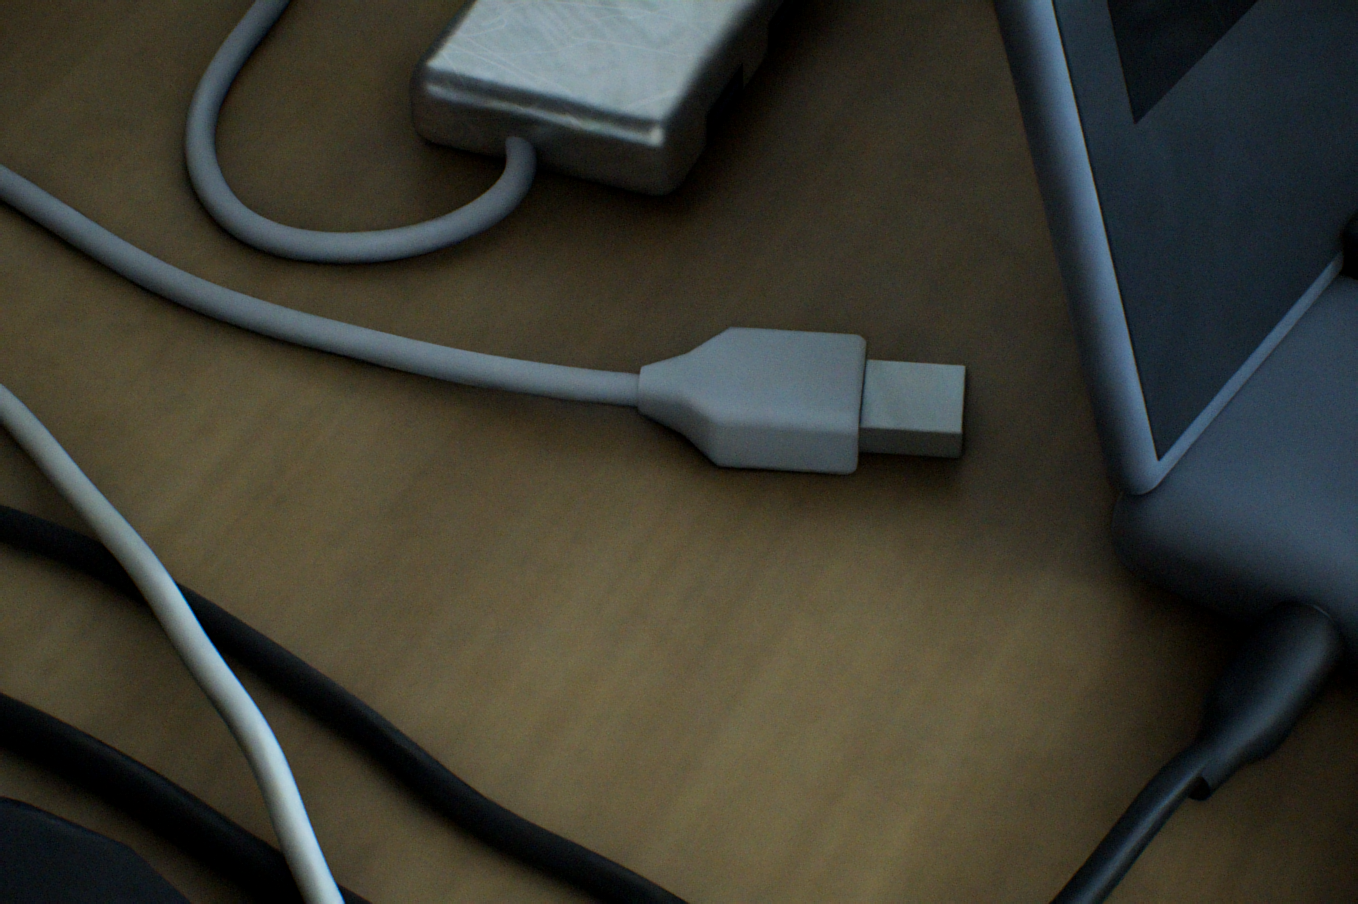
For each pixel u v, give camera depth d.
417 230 0.406
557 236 0.412
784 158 0.423
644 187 0.412
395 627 0.361
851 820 0.340
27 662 0.357
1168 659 0.357
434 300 0.402
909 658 0.358
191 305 0.399
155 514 0.375
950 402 0.378
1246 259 0.360
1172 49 0.340
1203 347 0.355
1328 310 0.375
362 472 0.380
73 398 0.389
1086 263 0.336
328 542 0.371
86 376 0.392
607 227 0.413
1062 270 0.339
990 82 0.435
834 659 0.357
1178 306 0.349
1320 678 0.341
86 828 0.323
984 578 0.367
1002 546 0.370
